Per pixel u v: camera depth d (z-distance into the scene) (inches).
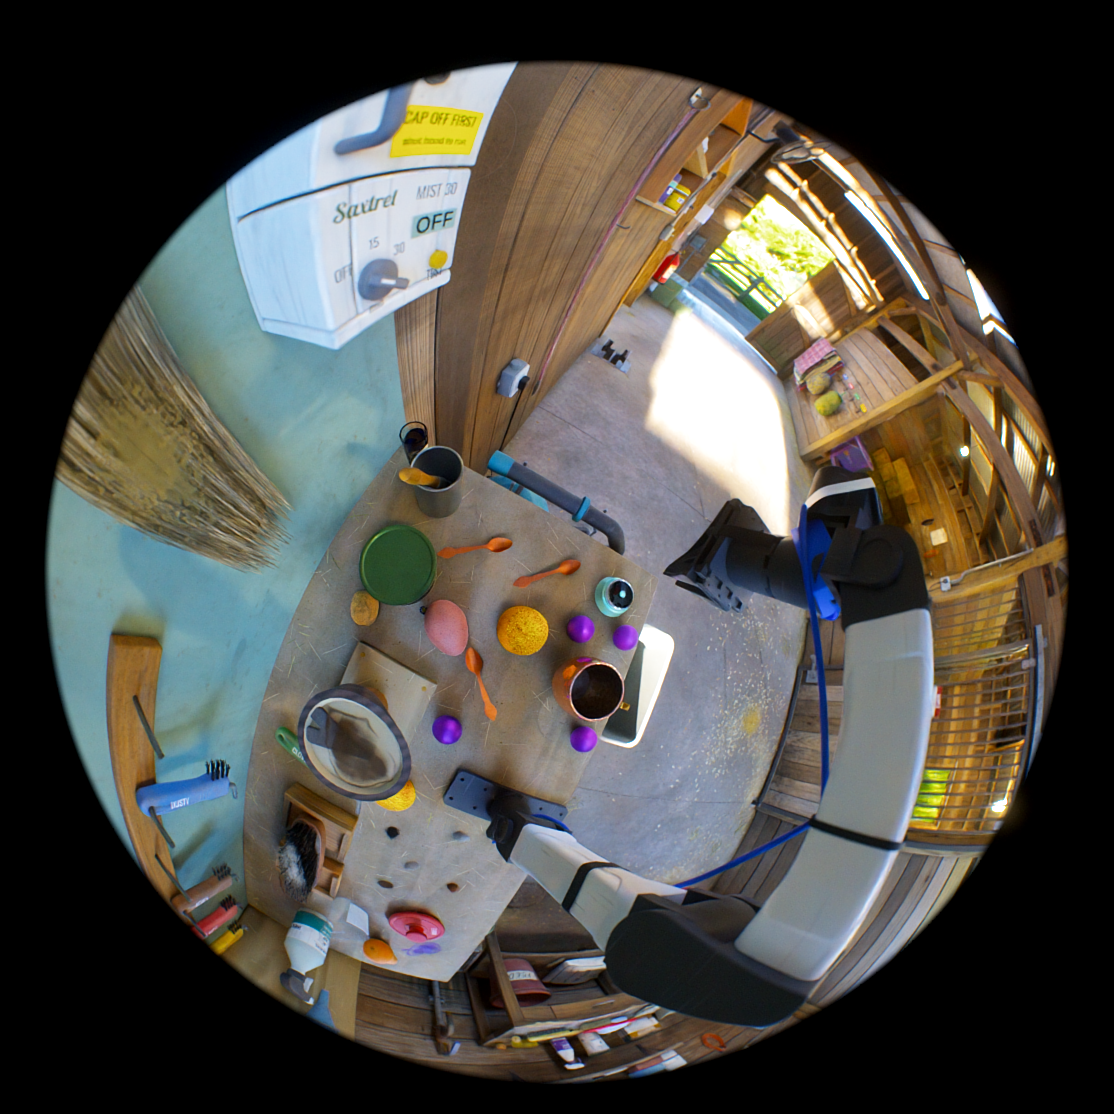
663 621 61.91
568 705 13.91
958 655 21.05
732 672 66.56
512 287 15.47
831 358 88.88
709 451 81.56
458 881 11.73
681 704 59.46
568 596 18.64
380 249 2.66
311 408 7.56
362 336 7.50
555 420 63.71
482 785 14.03
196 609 4.96
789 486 100.28
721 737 61.74
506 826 10.19
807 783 50.13
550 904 38.56
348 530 14.87
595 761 50.60
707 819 55.75
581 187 8.32
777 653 75.15
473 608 16.59
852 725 3.12
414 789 12.94
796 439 120.89
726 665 66.19
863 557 4.15
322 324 3.25
